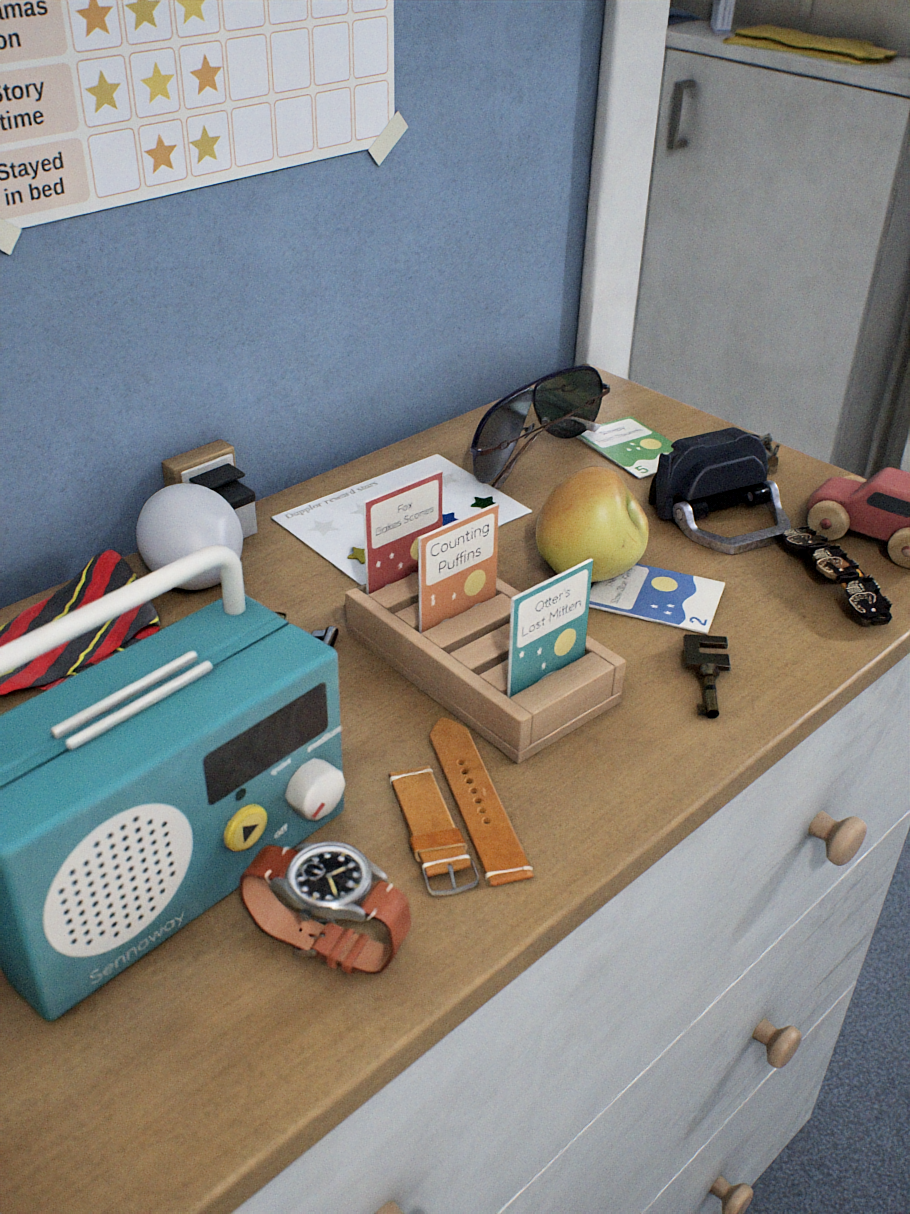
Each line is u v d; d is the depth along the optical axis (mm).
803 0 1830
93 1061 489
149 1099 476
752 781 656
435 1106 563
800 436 1983
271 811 553
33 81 630
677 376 2118
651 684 693
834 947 981
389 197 837
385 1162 551
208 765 506
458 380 972
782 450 929
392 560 712
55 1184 447
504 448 855
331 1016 509
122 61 659
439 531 654
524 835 595
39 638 481
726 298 1980
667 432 948
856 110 1699
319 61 747
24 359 697
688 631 736
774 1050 897
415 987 521
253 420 838
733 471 826
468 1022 548
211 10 682
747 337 1981
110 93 662
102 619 500
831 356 1883
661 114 1931
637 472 890
